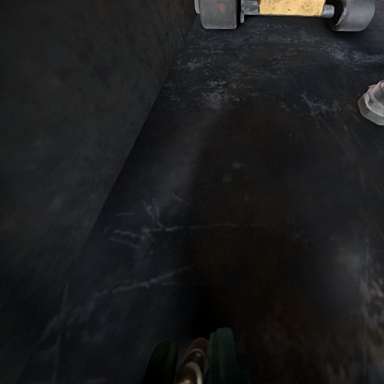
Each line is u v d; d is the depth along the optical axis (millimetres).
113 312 97
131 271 108
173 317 98
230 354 76
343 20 308
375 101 192
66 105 96
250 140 173
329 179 157
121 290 102
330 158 170
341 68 268
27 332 83
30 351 85
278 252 121
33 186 82
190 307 101
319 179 156
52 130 89
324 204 143
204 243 120
